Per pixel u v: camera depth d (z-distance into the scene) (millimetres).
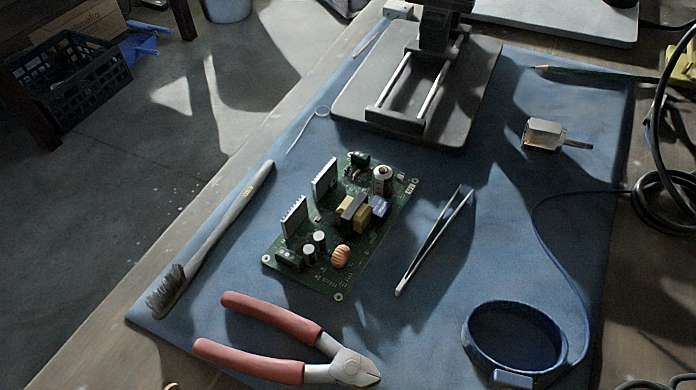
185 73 1953
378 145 434
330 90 490
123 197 1507
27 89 1817
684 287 335
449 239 363
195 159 1616
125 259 1351
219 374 299
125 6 2340
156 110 1795
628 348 306
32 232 1420
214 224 376
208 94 1856
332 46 549
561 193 388
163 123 1744
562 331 294
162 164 1603
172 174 1571
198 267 344
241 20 2232
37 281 1307
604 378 294
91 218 1452
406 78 480
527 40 551
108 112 1792
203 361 305
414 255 354
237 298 321
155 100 1836
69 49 1971
